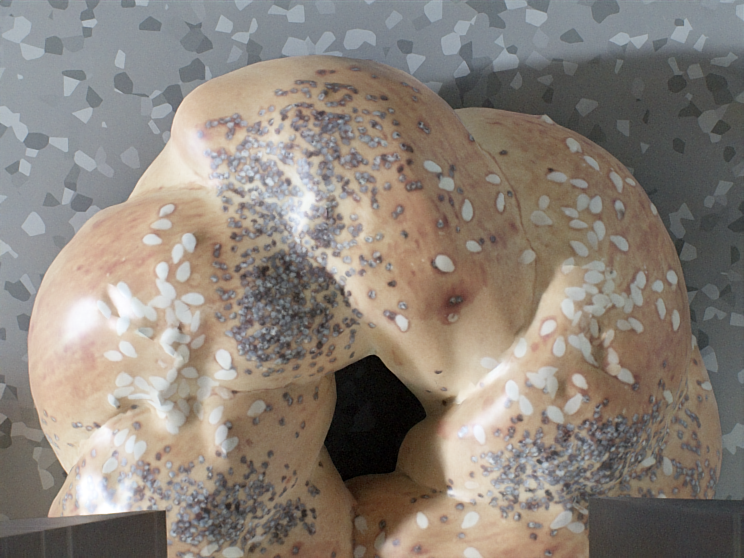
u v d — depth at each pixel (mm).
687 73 180
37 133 172
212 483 153
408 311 152
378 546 162
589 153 164
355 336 156
